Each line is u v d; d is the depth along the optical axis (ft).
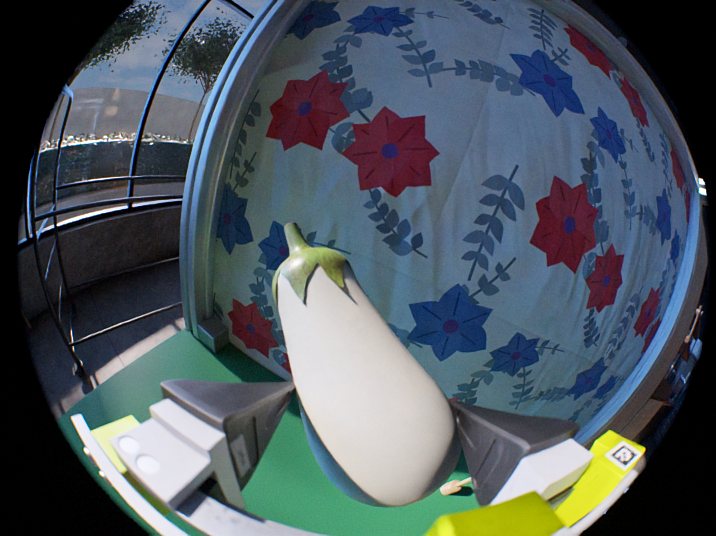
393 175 0.578
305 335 0.300
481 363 0.661
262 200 0.700
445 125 0.502
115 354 1.617
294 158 0.632
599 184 0.389
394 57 0.465
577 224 0.457
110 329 1.473
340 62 0.504
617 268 0.422
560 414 0.625
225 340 0.931
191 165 0.596
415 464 0.177
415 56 0.449
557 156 0.425
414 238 0.612
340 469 0.188
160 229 4.007
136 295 2.893
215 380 0.737
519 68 0.366
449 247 0.593
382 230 0.628
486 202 0.533
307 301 0.324
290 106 0.584
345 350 0.278
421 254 0.619
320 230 0.675
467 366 0.678
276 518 0.298
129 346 1.965
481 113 0.462
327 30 0.464
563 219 0.471
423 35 0.412
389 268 0.654
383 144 0.560
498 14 0.284
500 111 0.443
